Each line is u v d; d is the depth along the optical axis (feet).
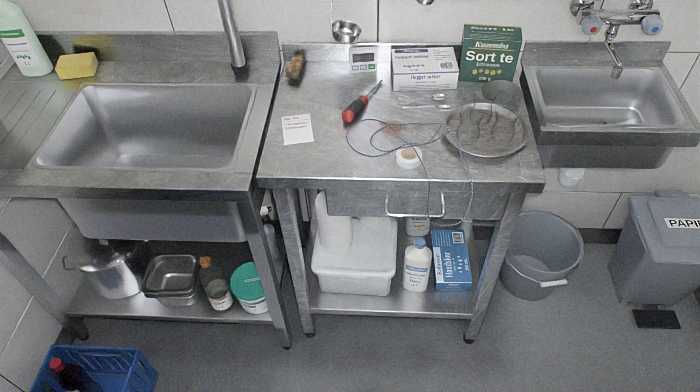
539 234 6.597
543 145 4.474
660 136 4.189
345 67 4.899
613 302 6.423
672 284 5.777
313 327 6.073
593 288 6.564
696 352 5.962
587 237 6.932
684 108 4.341
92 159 5.022
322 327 6.332
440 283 5.663
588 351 6.014
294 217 4.557
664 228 5.509
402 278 5.923
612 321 6.254
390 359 6.031
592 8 4.439
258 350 6.161
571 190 6.253
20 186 4.011
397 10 4.607
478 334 6.201
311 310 5.731
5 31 4.598
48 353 5.457
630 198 5.876
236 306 5.829
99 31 4.922
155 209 4.440
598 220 6.650
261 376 5.949
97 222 4.635
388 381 5.859
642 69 4.731
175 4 4.691
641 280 5.816
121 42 4.940
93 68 4.927
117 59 5.092
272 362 6.056
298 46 4.858
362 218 5.754
